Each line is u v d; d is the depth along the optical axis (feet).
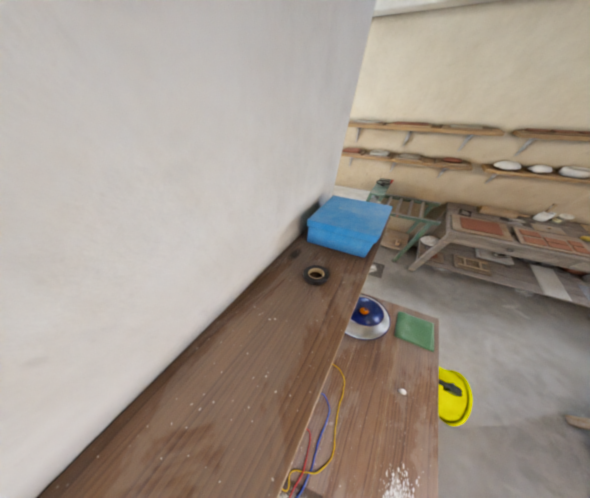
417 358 2.671
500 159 4.960
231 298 1.117
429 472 1.867
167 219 0.536
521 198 5.441
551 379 4.359
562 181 4.796
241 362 0.882
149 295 0.604
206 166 0.564
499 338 5.088
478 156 5.099
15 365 0.395
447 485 3.174
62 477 0.617
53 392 0.488
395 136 5.529
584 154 4.289
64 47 0.274
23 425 0.463
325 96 0.966
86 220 0.385
